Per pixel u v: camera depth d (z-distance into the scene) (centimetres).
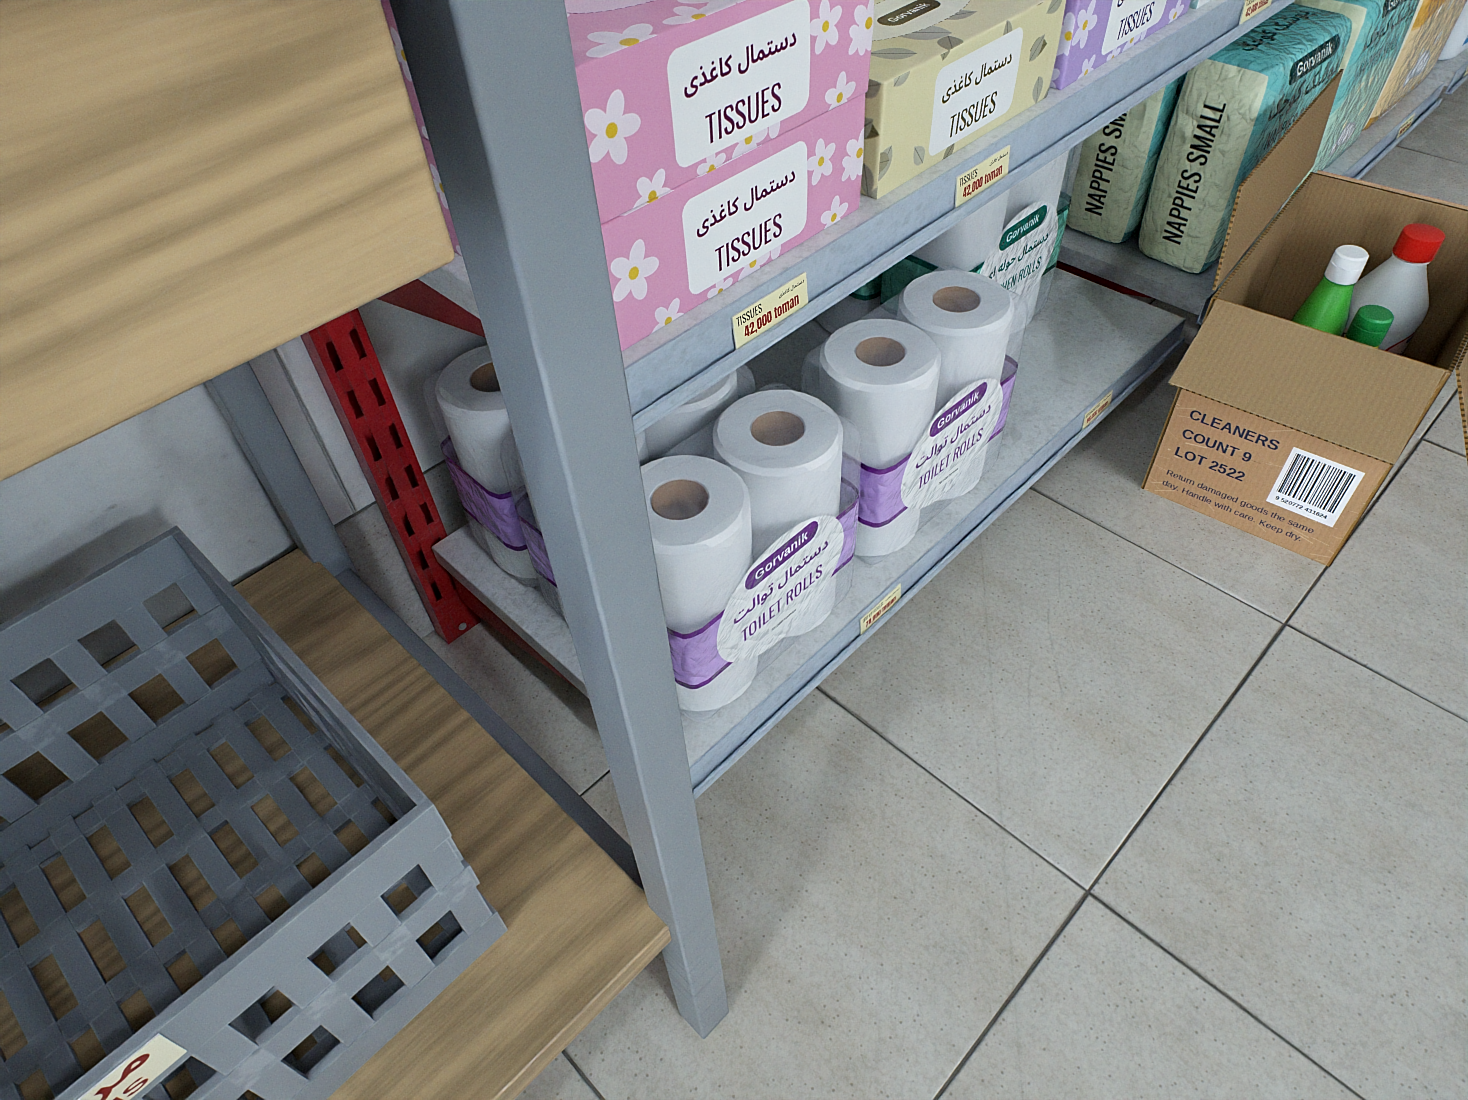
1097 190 123.3
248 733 70.9
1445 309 113.3
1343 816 87.0
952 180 61.0
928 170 60.6
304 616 79.2
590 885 62.4
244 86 17.1
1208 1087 72.7
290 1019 48.4
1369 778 89.4
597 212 26.0
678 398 50.6
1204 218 115.3
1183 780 90.0
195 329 18.6
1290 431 100.2
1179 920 81.3
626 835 88.7
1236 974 78.1
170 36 15.9
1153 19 72.9
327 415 82.5
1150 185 121.0
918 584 92.4
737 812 89.8
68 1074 55.5
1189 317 140.3
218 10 16.2
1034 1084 73.3
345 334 77.0
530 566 89.7
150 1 15.5
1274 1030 75.4
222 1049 45.5
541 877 63.0
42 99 15.1
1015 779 90.9
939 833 87.6
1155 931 80.7
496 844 64.7
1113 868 84.6
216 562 81.9
